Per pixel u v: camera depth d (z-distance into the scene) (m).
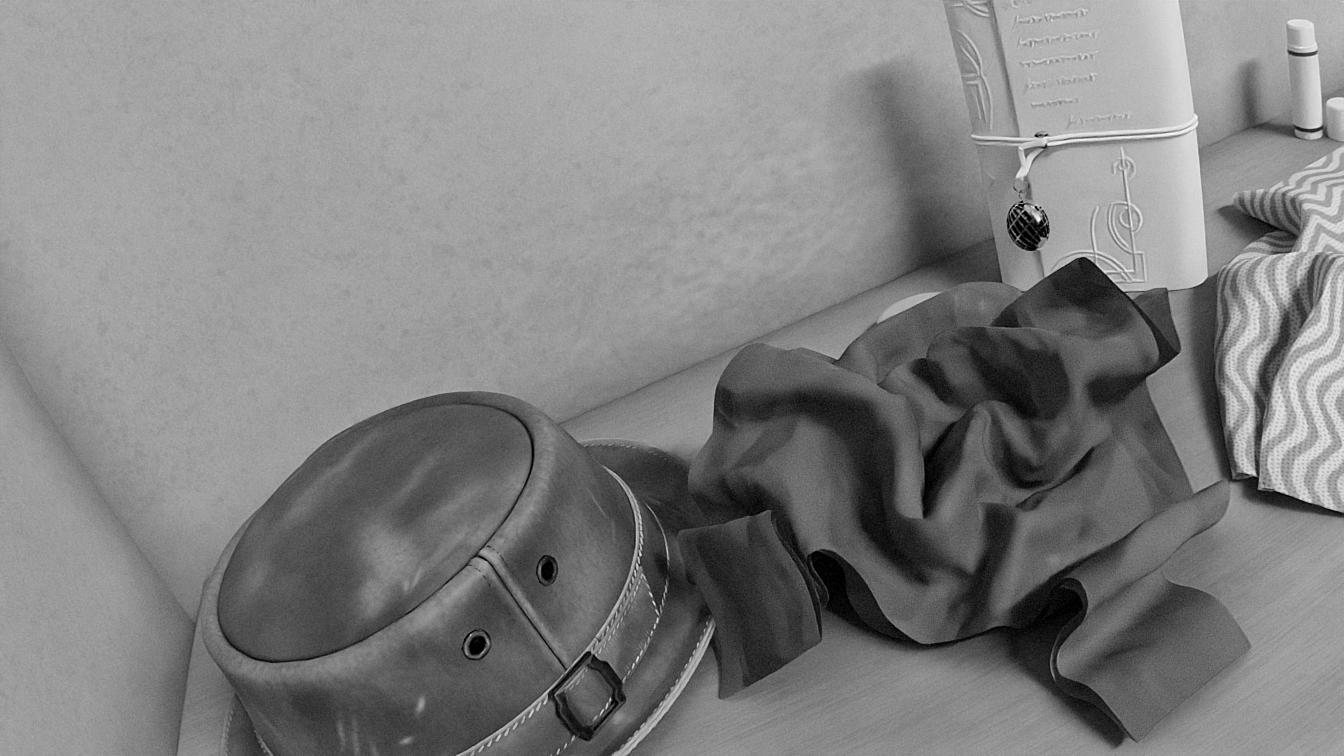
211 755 0.407
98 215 0.437
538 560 0.345
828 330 0.542
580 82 0.475
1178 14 0.392
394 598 0.327
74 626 0.417
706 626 0.378
